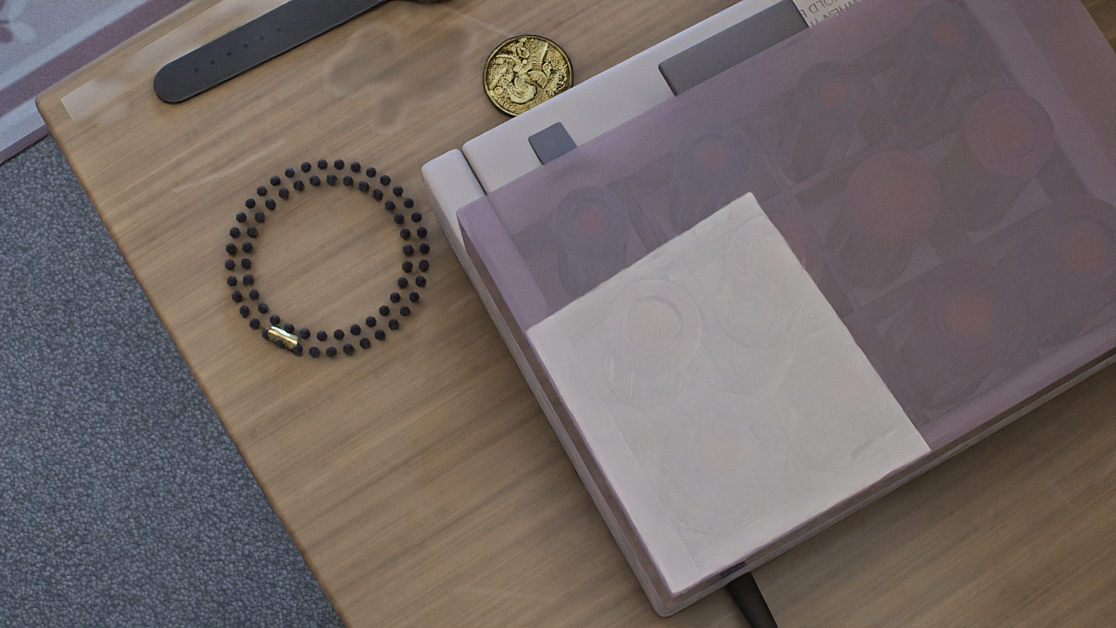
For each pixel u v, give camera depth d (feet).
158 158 2.151
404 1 2.193
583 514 2.030
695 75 1.816
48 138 5.379
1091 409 2.043
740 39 1.825
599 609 2.002
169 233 2.126
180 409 5.157
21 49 5.437
